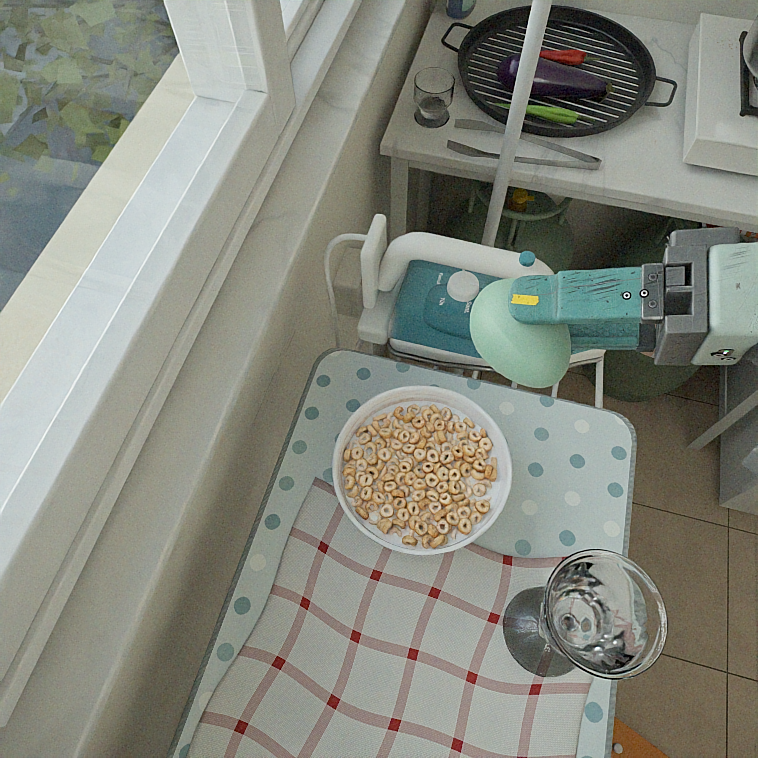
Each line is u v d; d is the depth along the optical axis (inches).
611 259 64.72
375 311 26.34
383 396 22.94
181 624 25.45
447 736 19.62
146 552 17.32
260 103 21.26
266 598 21.72
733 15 41.41
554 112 37.31
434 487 21.72
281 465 24.10
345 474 21.91
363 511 20.96
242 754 19.45
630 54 40.85
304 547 22.52
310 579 21.98
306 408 25.28
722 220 35.86
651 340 15.40
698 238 13.59
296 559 22.32
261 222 23.17
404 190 40.67
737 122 34.15
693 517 57.50
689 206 34.79
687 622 53.12
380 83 36.97
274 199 23.73
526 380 14.64
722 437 60.10
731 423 54.69
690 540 56.48
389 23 29.06
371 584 21.89
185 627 26.00
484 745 19.49
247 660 20.73
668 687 50.74
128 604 16.66
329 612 21.45
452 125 37.86
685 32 42.07
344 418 25.04
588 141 37.04
